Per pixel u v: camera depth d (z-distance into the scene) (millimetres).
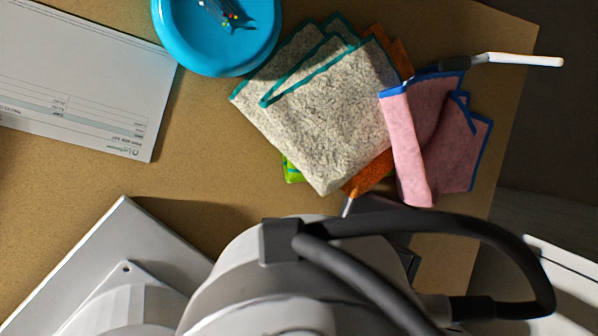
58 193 385
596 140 1619
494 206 814
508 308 144
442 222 113
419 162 438
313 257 105
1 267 381
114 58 377
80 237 398
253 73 408
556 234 637
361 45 420
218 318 97
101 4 368
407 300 93
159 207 416
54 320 389
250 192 443
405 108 417
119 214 390
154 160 406
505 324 585
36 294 380
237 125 425
